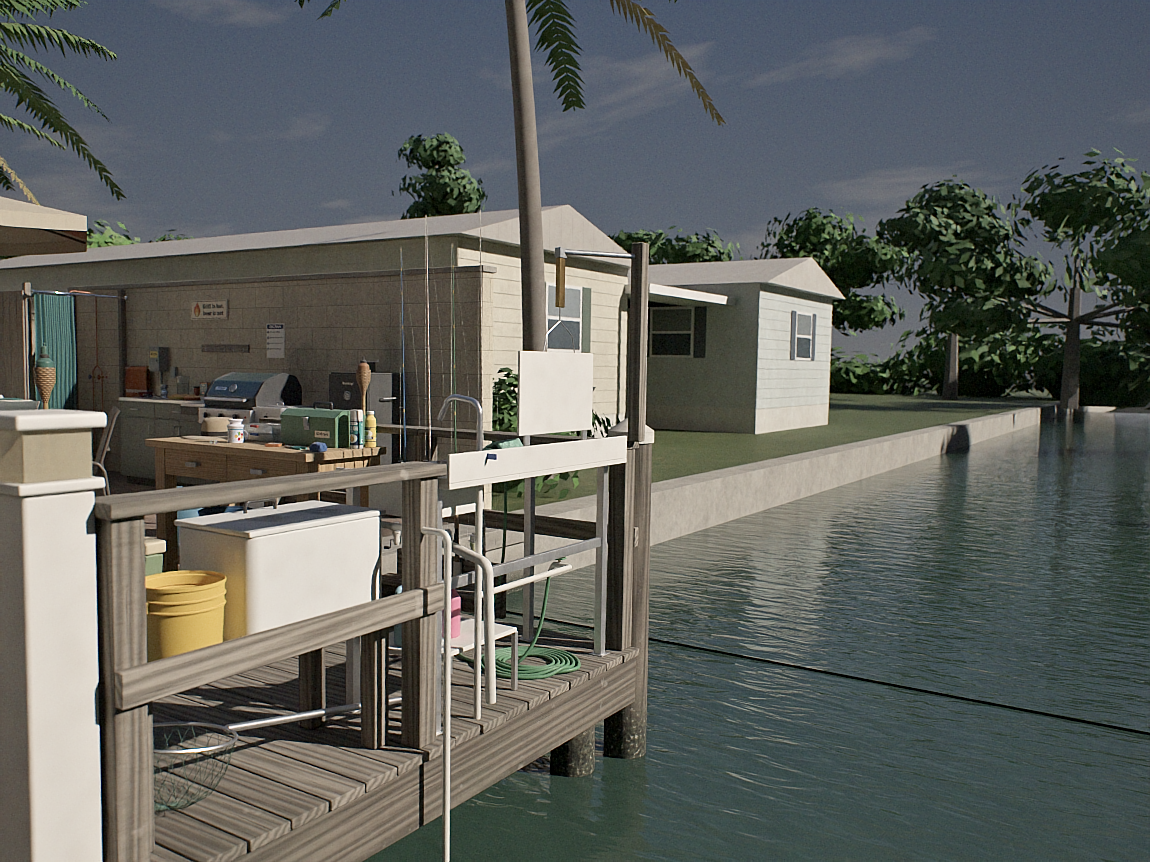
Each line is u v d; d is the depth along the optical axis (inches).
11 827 87.55
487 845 146.15
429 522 126.47
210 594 104.43
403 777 123.46
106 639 90.22
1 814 88.42
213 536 112.34
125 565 90.24
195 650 96.70
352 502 138.56
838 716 202.96
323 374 356.37
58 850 87.83
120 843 91.34
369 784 117.54
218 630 106.27
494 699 133.95
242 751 125.78
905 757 182.04
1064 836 152.04
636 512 175.95
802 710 206.17
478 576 136.99
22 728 85.54
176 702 143.26
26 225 217.40
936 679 226.70
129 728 91.49
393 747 127.94
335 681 153.89
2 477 85.47
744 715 202.63
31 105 508.40
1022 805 162.68
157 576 108.83
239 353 381.54
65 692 87.59
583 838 148.81
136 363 419.12
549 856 143.19
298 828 108.89
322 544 118.12
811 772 174.56
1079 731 196.74
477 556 134.11
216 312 386.83
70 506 87.05
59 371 393.67
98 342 433.87
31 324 387.09
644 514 176.84
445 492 135.87
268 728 133.75
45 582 85.50
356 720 137.25
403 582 127.23
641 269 167.07
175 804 109.88
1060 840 150.71
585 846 146.35
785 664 238.03
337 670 159.38
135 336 418.45
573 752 170.55
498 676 157.12
